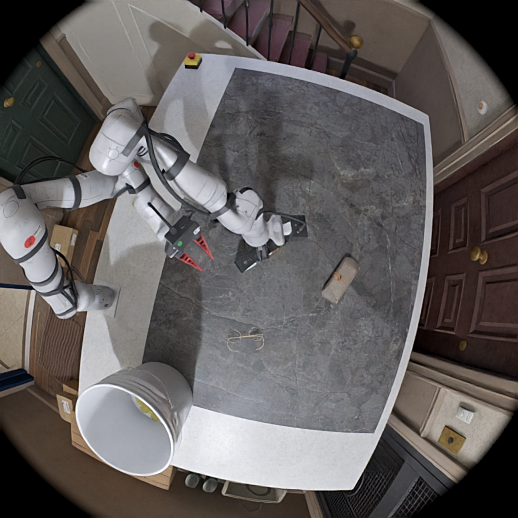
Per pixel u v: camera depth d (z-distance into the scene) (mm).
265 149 1035
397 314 955
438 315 1036
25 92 1034
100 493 924
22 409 1265
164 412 595
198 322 953
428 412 772
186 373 928
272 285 970
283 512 1218
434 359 886
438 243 1177
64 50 1119
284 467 875
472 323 781
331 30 940
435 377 821
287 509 1258
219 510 1151
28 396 1480
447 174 1067
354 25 1463
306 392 920
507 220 669
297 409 911
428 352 1027
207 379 926
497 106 617
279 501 1301
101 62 1402
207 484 1368
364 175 1024
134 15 962
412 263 980
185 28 1097
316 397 917
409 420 879
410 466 703
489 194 799
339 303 962
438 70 1100
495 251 727
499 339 597
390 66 1764
